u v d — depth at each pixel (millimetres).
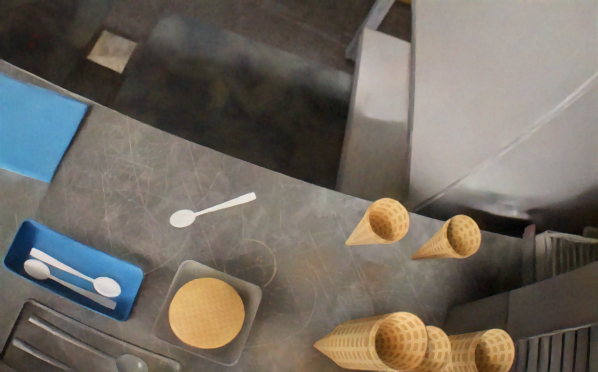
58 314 411
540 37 538
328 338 360
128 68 1667
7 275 431
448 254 428
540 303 313
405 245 547
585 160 501
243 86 1708
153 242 501
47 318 407
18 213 485
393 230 450
